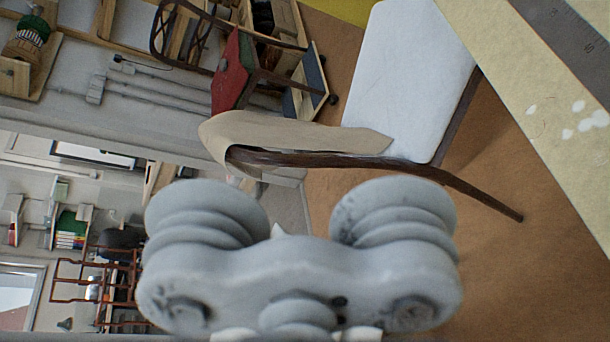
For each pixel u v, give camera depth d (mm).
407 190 98
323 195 2276
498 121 1346
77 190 4819
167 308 86
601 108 290
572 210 1084
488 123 1380
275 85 2814
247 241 101
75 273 5151
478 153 1394
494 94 1380
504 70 370
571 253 1065
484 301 1267
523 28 360
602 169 282
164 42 2372
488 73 386
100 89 2127
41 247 5140
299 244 86
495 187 1309
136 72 2371
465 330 1307
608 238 271
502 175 1295
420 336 1101
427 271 82
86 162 4830
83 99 2069
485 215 1323
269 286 85
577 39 314
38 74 1992
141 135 2083
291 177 2508
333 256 86
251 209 103
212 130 978
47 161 4592
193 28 2430
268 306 89
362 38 2220
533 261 1152
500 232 1263
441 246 92
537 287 1128
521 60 356
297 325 76
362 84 1196
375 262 87
